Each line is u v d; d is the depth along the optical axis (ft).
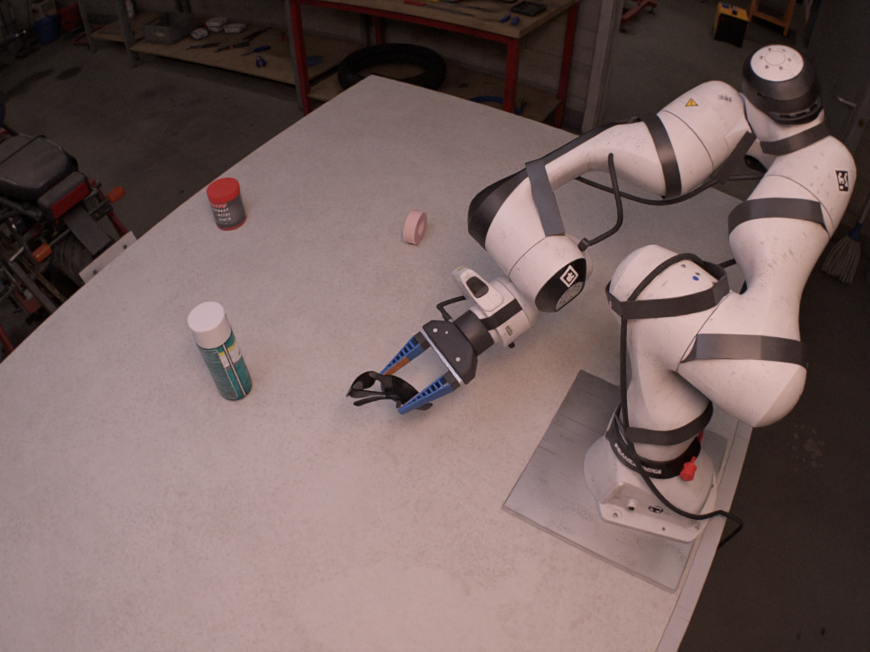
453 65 10.345
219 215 3.925
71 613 2.220
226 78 11.562
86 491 2.672
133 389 3.121
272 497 2.721
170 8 13.479
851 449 5.602
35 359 3.247
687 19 15.030
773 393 1.638
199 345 2.725
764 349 1.663
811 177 1.732
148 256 3.876
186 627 2.254
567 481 2.735
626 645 2.224
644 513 2.557
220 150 9.521
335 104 5.260
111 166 9.401
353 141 4.798
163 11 13.716
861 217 6.887
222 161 9.279
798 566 4.756
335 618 2.335
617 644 2.231
